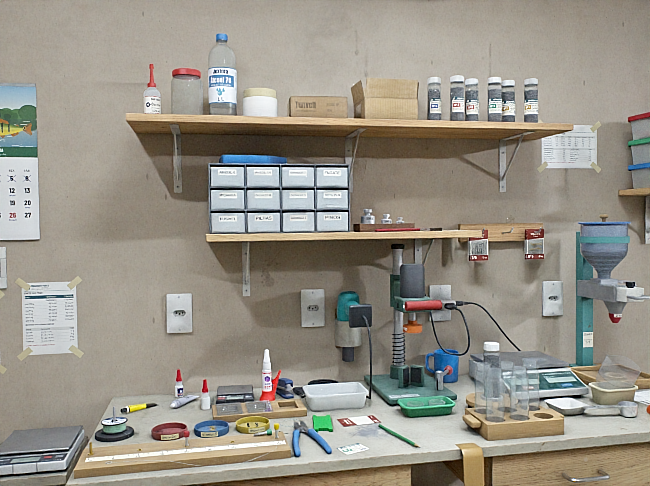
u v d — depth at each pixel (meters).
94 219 1.770
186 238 1.823
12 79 1.715
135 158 1.787
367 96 1.750
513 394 1.662
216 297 1.846
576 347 2.031
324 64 1.890
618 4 2.087
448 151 1.980
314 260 1.903
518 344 2.050
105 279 1.780
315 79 1.886
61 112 1.743
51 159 1.742
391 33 1.930
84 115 1.756
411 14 1.941
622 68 2.097
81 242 1.764
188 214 1.822
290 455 1.298
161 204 1.806
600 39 2.077
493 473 1.390
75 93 1.749
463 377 1.958
